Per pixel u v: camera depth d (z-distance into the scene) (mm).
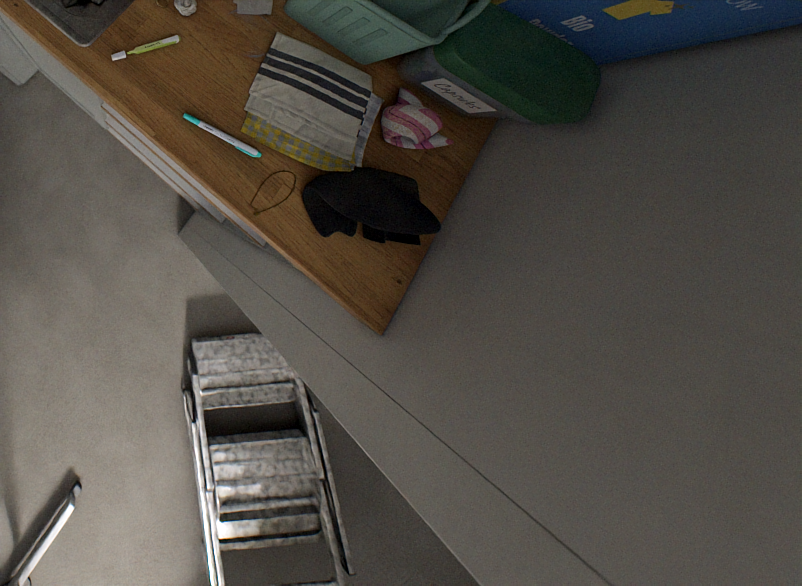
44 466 1008
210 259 836
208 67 454
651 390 202
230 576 928
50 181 1273
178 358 1089
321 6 418
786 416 166
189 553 943
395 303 364
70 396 1061
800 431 161
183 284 1156
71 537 957
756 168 229
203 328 1115
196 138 424
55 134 1330
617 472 192
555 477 208
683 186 251
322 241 384
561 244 286
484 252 331
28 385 1072
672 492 176
